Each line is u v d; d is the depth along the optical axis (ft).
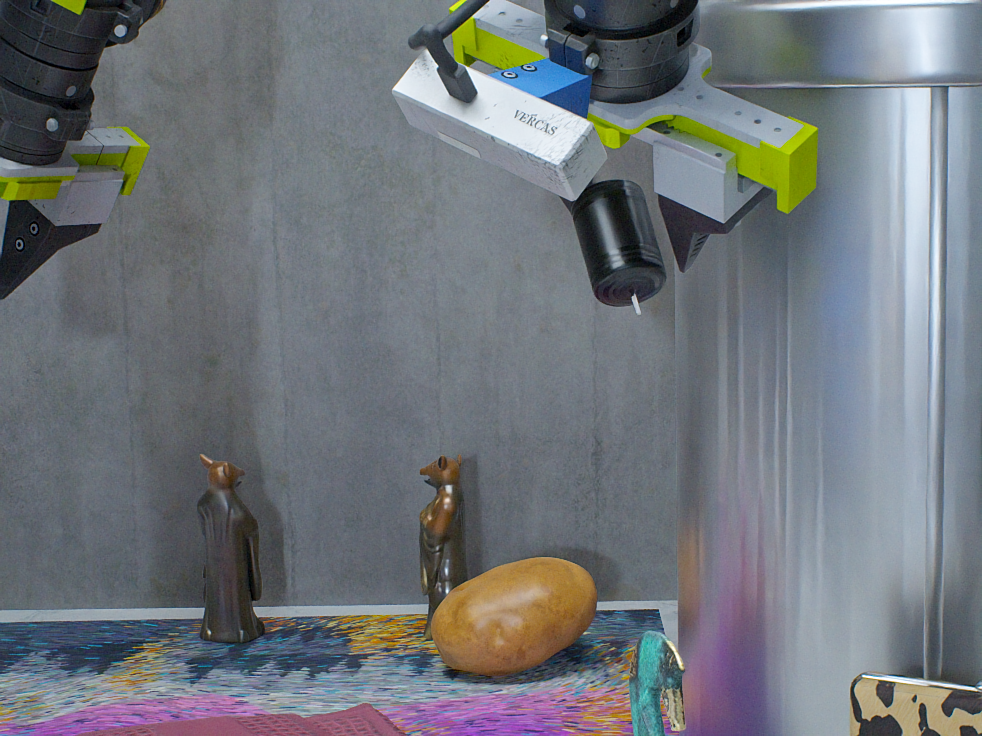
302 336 4.328
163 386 4.355
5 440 4.385
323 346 4.330
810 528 3.109
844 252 3.012
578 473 4.359
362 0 4.208
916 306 2.989
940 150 2.945
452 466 4.106
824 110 2.993
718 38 3.089
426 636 4.149
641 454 4.348
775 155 2.677
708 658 3.323
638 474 4.356
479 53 2.989
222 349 4.338
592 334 4.309
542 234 4.277
